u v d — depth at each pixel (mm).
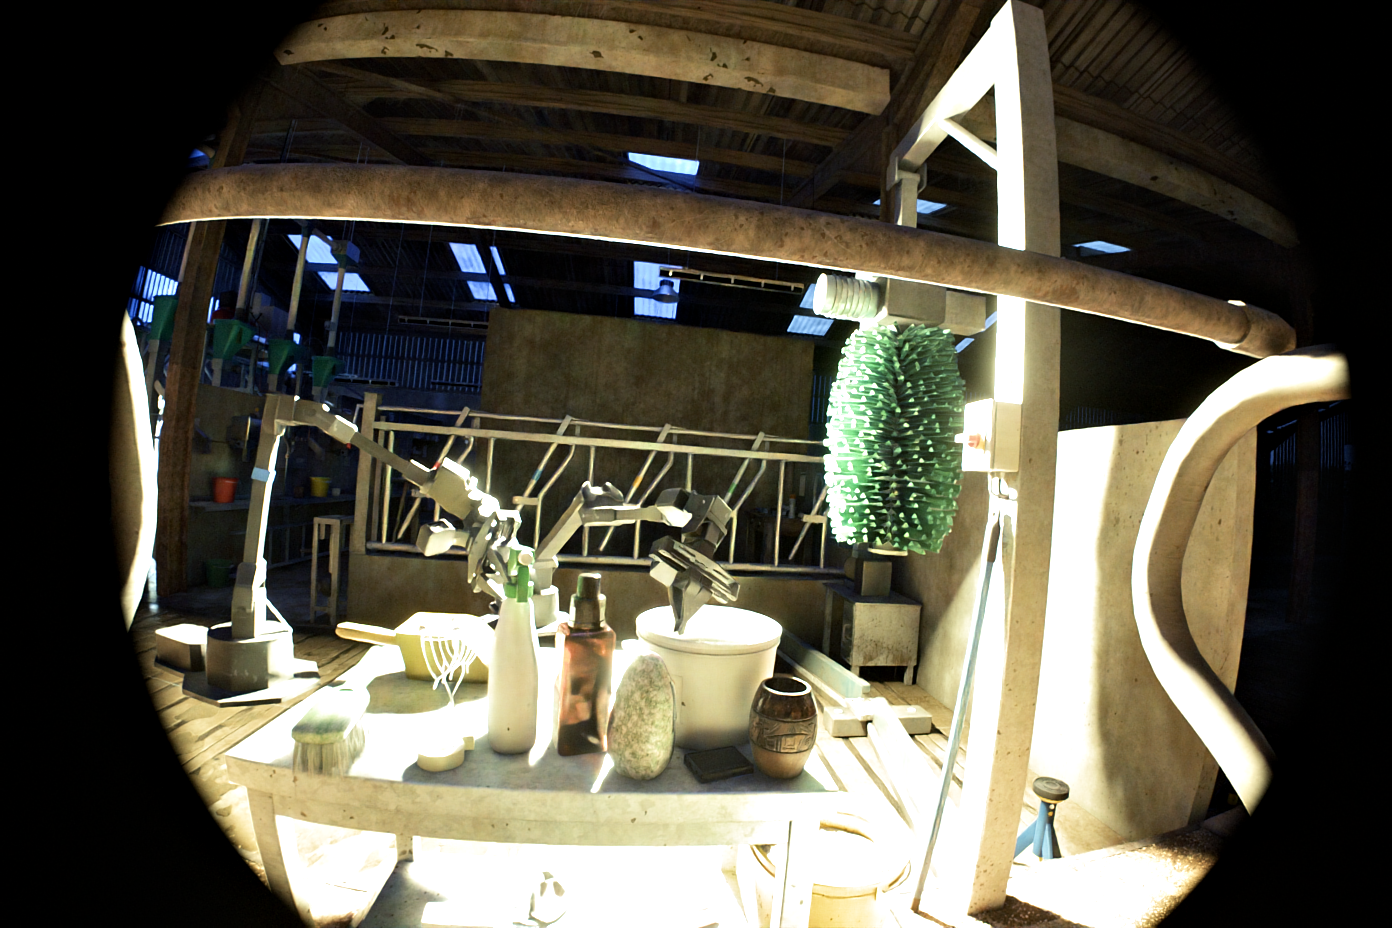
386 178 359
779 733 638
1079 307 463
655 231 397
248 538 718
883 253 418
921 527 1706
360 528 3546
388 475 3605
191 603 3347
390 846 1441
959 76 1436
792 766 643
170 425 3368
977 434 1144
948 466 1661
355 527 3540
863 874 963
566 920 888
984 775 1128
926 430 1674
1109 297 451
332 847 1374
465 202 371
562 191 378
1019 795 1118
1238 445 1459
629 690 630
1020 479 1125
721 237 403
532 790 579
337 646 3055
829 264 427
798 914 636
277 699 680
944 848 1518
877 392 1694
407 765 590
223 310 4864
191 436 3586
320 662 2768
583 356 6196
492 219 383
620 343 6261
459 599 3617
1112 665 1866
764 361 6516
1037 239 1143
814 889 865
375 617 3527
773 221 401
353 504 6474
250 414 4214
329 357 6108
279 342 5237
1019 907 1113
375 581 3532
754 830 629
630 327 6282
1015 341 1162
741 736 728
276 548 4952
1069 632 2105
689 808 603
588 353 6205
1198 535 1575
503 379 6058
